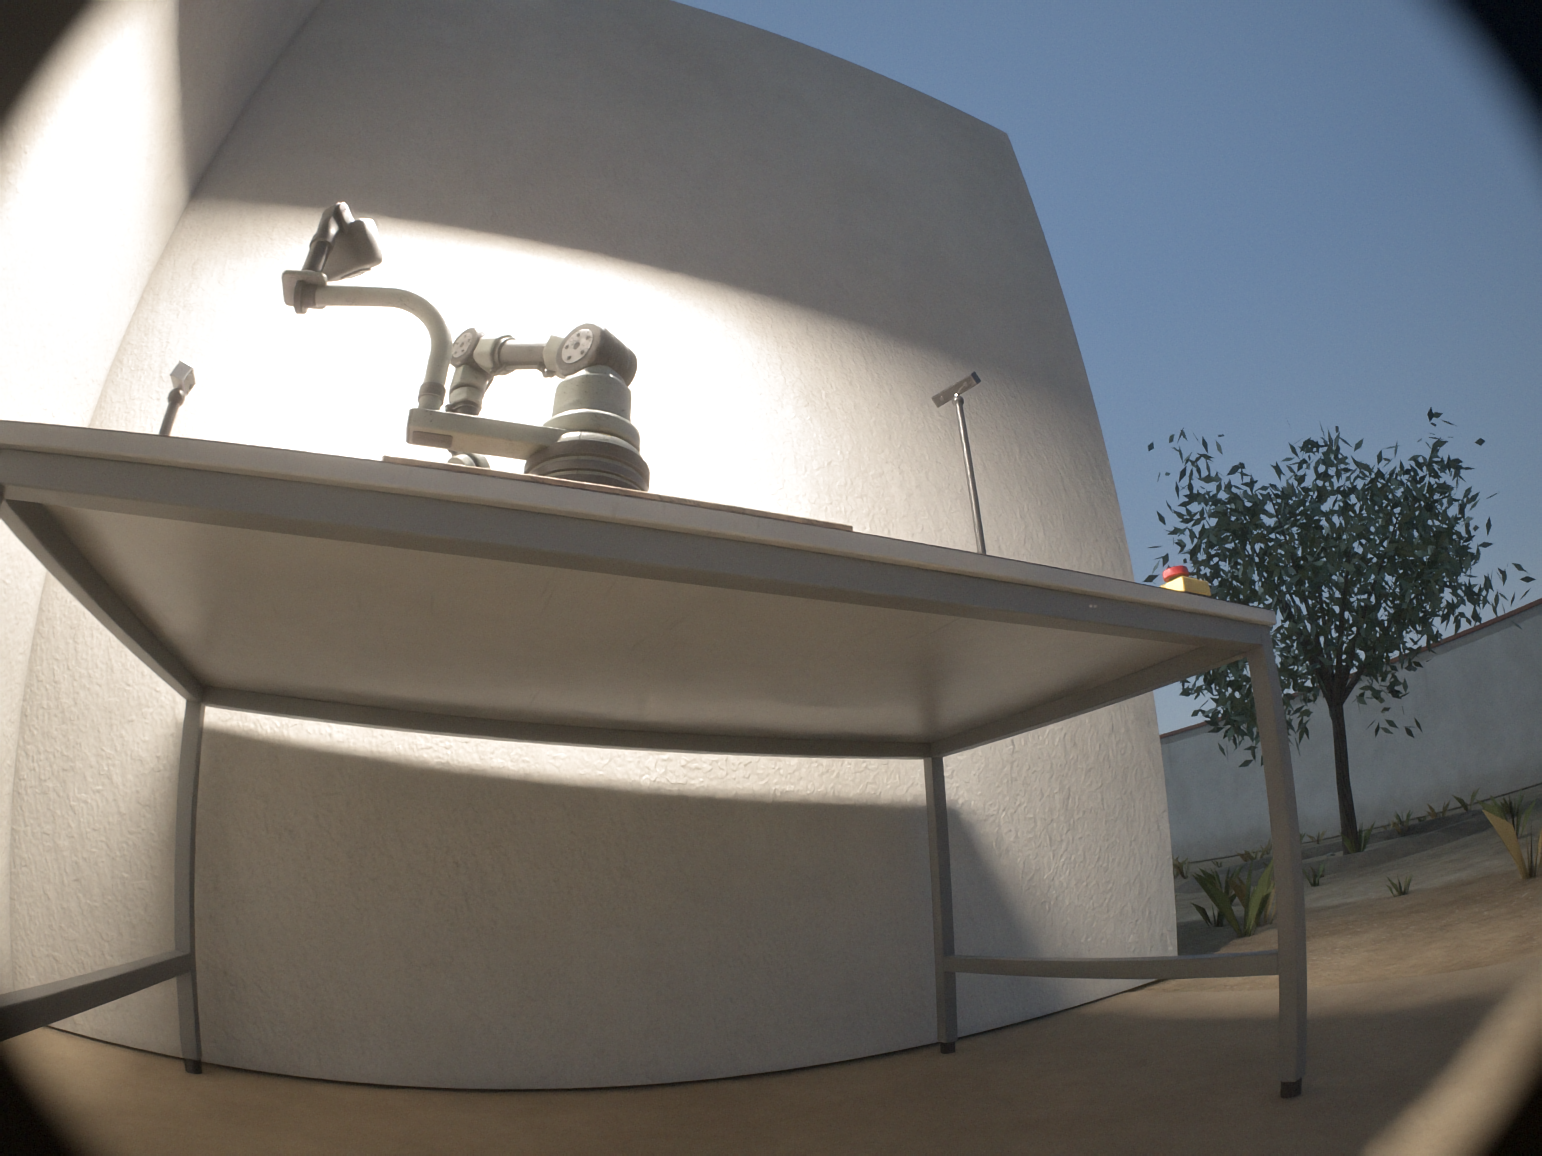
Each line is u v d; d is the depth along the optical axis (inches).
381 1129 34.39
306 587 29.05
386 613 32.31
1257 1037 43.63
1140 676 47.26
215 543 24.54
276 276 58.38
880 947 63.32
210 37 44.91
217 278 55.56
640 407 70.69
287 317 57.91
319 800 48.44
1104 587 33.45
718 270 80.54
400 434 59.81
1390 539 186.40
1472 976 37.47
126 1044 34.73
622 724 55.16
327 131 65.05
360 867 48.24
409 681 43.25
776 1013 57.57
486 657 38.90
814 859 63.60
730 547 26.64
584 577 29.42
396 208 66.02
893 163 102.76
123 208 42.30
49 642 41.06
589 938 53.76
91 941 36.20
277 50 63.21
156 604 30.03
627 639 36.72
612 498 24.97
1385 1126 21.93
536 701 48.14
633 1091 49.81
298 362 57.34
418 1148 32.55
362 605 31.27
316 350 58.39
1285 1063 31.24
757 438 75.18
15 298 30.23
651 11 94.09
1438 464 175.72
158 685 44.97
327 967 44.58
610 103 83.18
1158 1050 47.42
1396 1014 37.06
